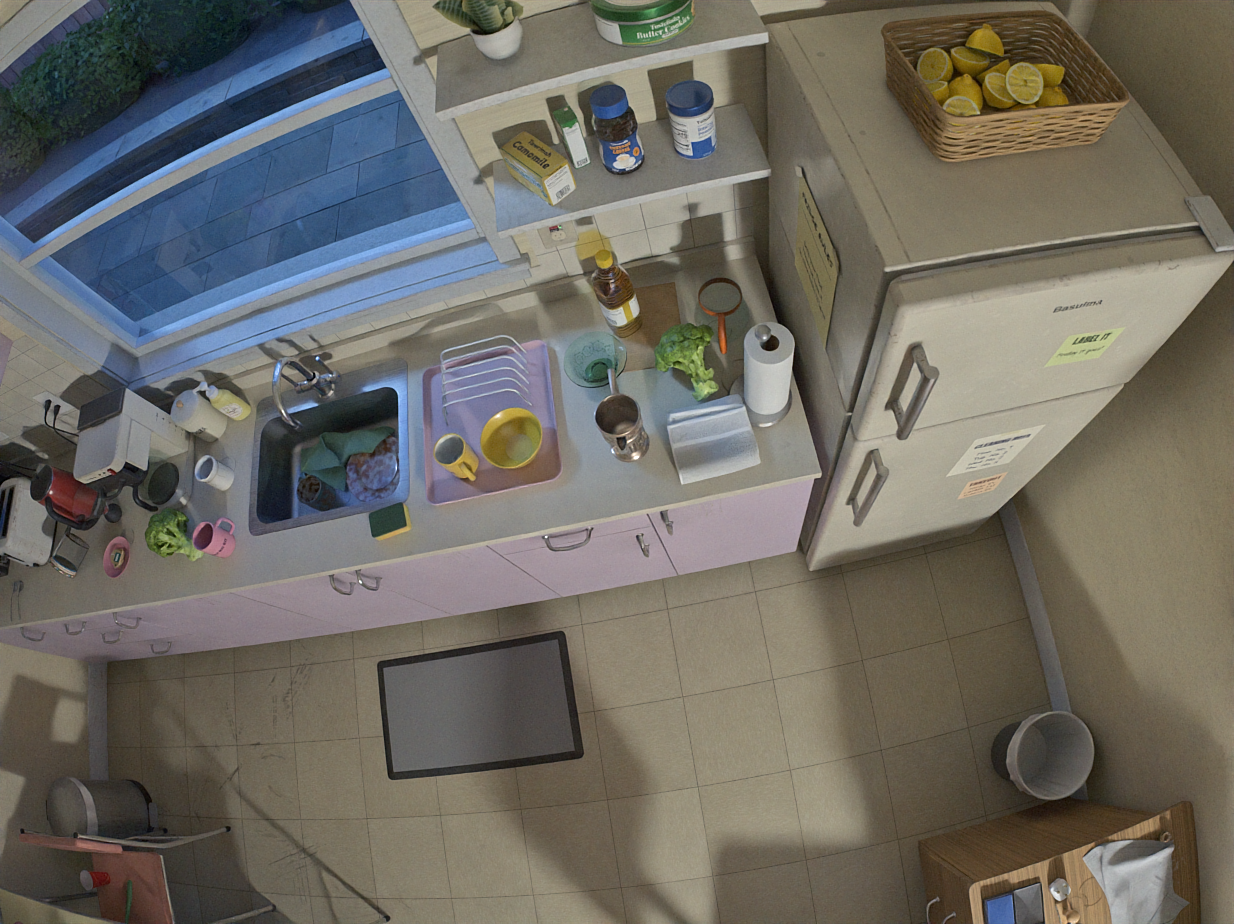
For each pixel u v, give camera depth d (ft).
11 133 12.398
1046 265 2.570
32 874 5.944
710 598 7.535
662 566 6.890
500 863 6.856
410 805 7.259
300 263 5.639
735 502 5.311
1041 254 2.635
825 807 6.491
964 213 2.718
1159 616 4.298
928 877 5.575
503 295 5.583
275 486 5.882
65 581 5.751
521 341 5.616
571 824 6.898
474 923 6.637
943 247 2.675
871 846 6.243
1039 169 2.736
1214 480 3.471
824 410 4.666
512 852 6.883
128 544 5.648
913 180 2.827
